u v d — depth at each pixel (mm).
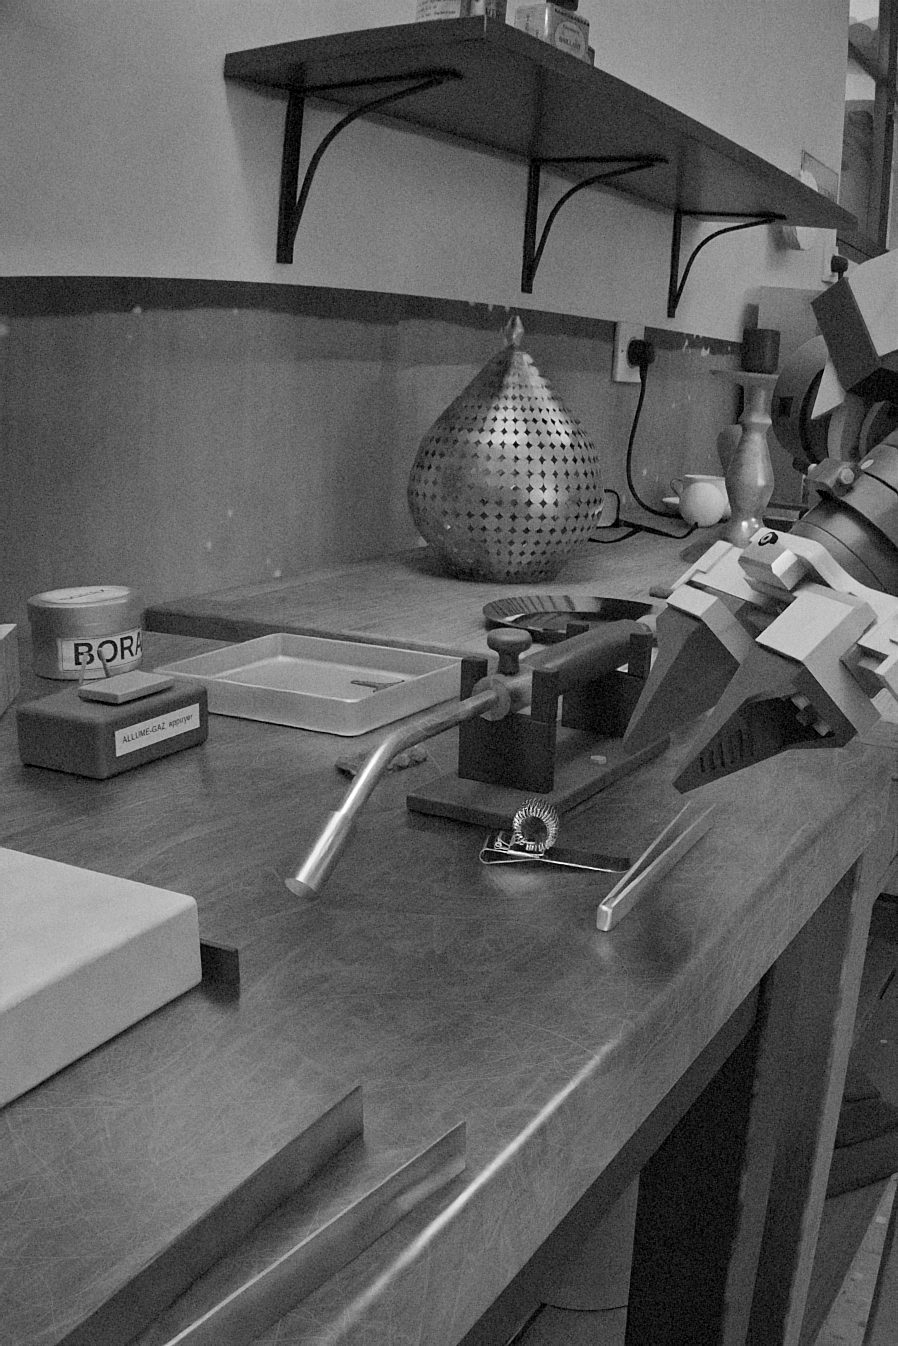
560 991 416
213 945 402
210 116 861
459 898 479
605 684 653
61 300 799
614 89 958
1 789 563
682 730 712
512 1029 391
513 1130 341
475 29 769
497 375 1123
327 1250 277
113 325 854
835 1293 1328
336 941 439
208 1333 245
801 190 1443
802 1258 995
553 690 551
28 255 755
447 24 774
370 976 417
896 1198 663
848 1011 926
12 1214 288
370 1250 291
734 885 508
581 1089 368
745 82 1806
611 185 1477
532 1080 365
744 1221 760
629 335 1635
